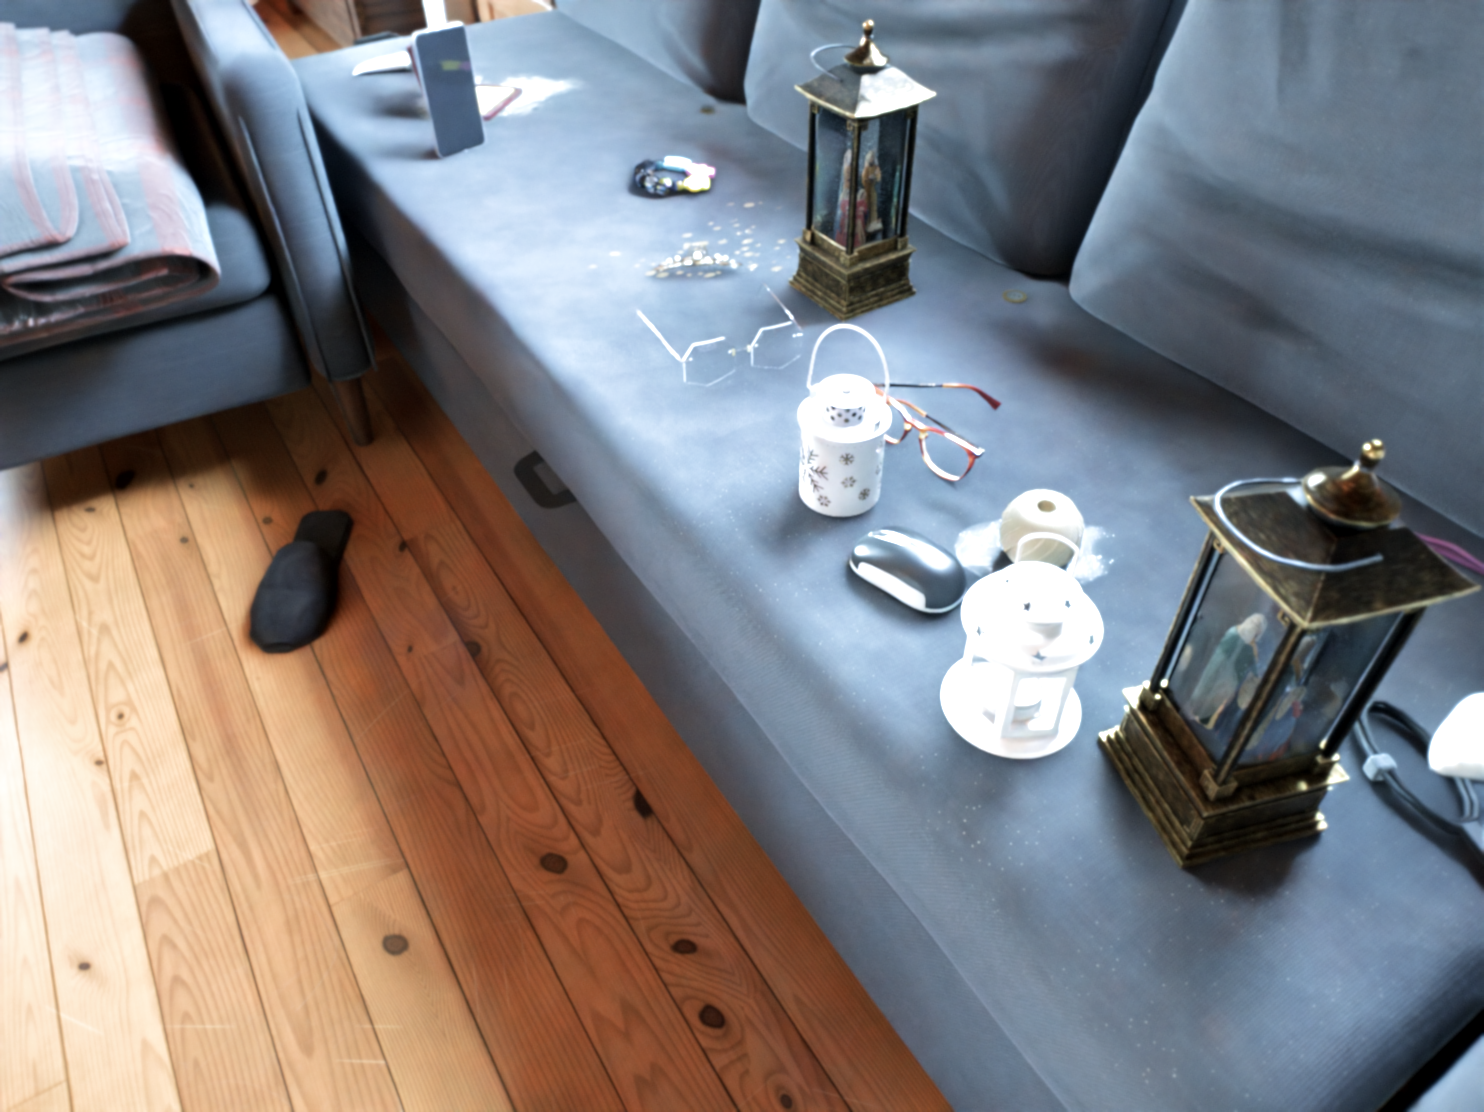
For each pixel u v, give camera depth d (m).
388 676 1.310
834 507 0.878
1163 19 1.049
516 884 1.096
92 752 1.231
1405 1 0.808
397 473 1.613
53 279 1.191
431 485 1.589
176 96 1.645
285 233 1.374
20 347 1.307
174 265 1.253
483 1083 0.951
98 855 1.130
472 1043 0.977
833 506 0.878
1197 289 0.956
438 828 1.148
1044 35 1.083
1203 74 0.932
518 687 1.293
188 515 1.547
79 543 1.505
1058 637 0.646
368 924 1.066
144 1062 0.969
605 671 1.310
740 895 1.083
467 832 1.143
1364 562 0.496
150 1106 0.941
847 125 0.999
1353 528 0.505
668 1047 0.971
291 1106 0.940
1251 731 0.567
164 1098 0.946
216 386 1.477
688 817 1.153
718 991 1.009
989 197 1.154
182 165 1.326
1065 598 0.641
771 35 1.402
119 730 1.255
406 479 1.601
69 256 1.189
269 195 1.339
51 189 1.190
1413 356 0.817
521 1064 0.962
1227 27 0.912
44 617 1.396
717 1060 0.962
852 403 0.826
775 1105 0.933
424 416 1.723
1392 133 0.824
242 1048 0.977
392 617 1.386
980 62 1.119
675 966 1.028
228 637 1.364
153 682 1.309
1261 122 0.893
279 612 1.344
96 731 1.254
